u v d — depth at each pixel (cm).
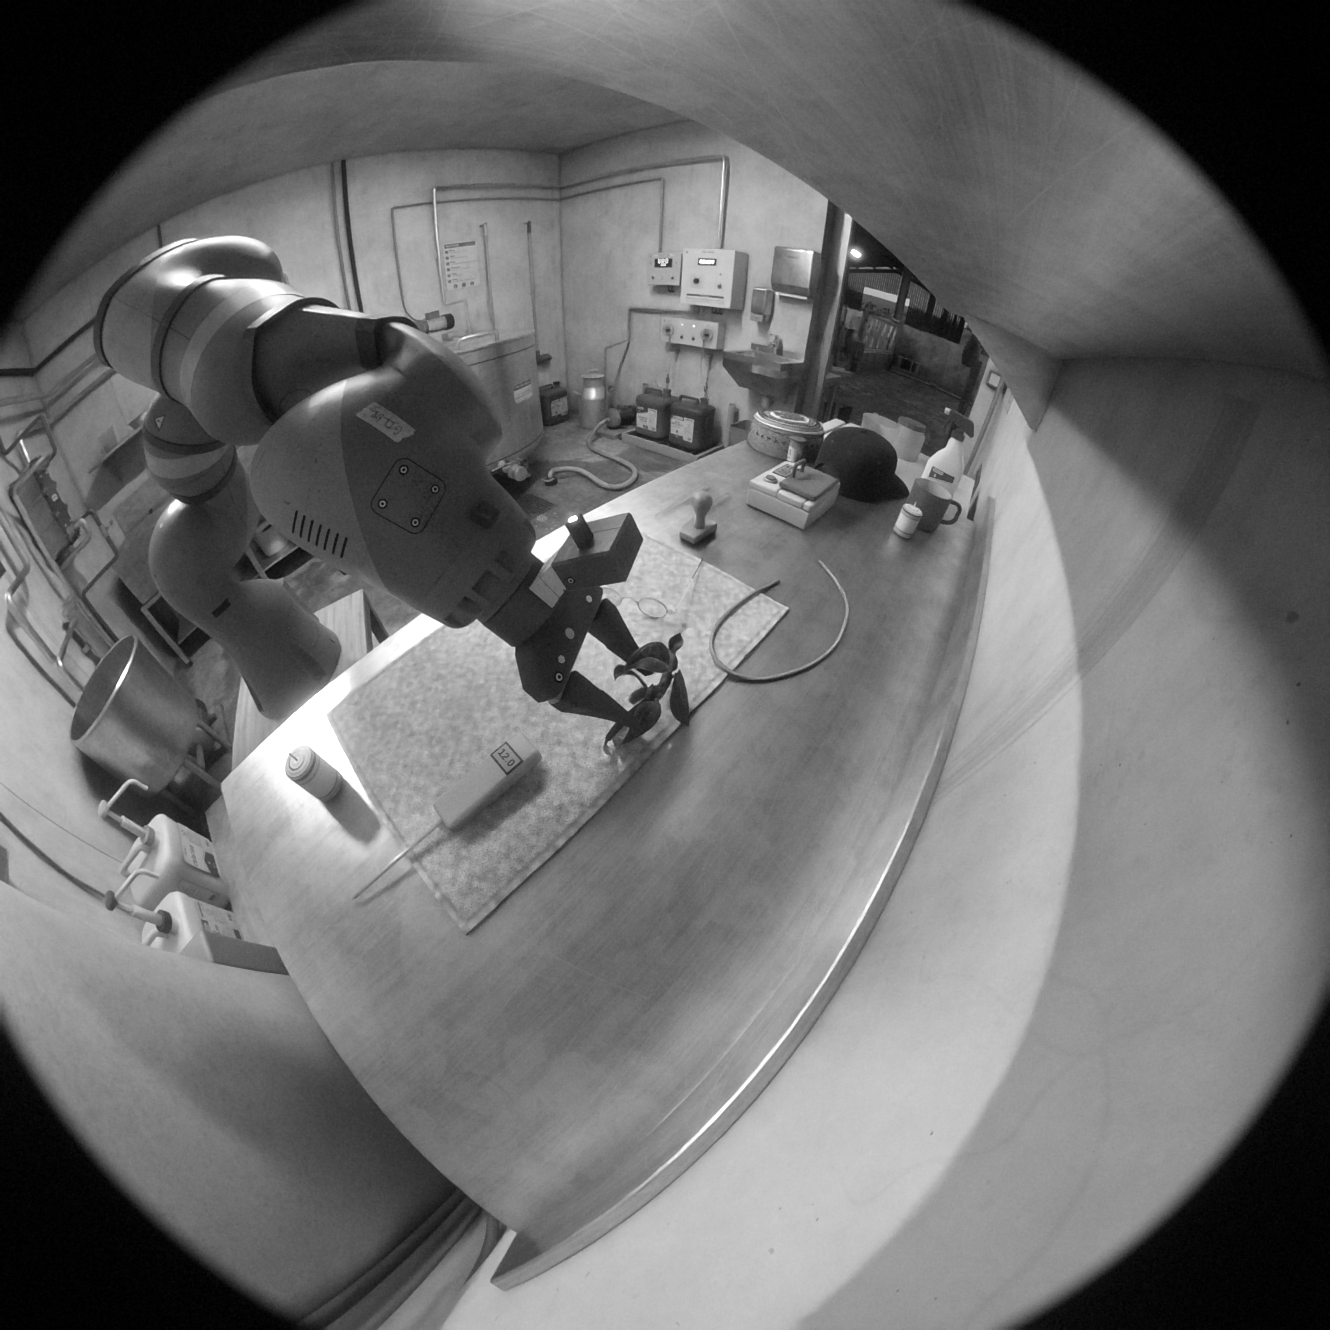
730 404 257.2
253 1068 13.9
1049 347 30.6
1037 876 10.9
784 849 34.0
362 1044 20.2
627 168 145.1
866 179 8.2
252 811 31.5
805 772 38.7
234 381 13.3
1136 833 6.7
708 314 219.9
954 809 23.3
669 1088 21.5
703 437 271.0
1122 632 11.8
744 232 160.1
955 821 22.0
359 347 16.7
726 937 29.3
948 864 19.3
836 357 683.1
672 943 29.0
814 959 24.8
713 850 34.0
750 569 57.6
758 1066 17.6
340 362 18.2
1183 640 7.1
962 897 15.5
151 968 12.0
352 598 80.2
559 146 135.7
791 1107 13.0
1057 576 22.7
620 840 34.3
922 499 66.0
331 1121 16.4
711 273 182.7
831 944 24.2
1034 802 14.2
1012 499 50.5
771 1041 19.2
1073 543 21.1
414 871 30.9
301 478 15.6
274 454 14.7
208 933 29.7
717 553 59.6
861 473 70.5
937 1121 6.0
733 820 35.7
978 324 40.7
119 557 85.9
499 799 35.5
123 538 102.8
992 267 13.2
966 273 17.8
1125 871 6.4
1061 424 30.9
